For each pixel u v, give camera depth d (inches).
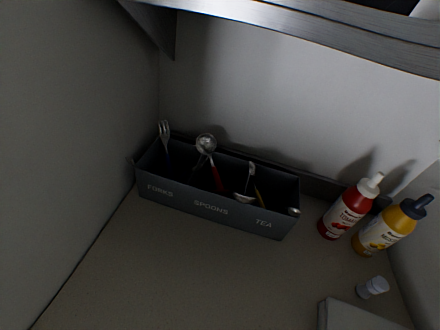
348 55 13.51
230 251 16.63
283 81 15.98
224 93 17.90
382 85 14.07
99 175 14.09
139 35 13.41
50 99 8.65
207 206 16.98
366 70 13.77
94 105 11.58
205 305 13.49
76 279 13.12
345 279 16.11
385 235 15.35
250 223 17.06
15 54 6.88
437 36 6.10
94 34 9.80
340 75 14.50
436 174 16.13
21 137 7.89
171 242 16.35
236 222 17.44
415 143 16.05
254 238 17.78
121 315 12.20
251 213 16.18
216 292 14.22
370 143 17.20
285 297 14.58
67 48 8.65
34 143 8.51
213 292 14.19
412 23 6.04
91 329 11.46
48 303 12.10
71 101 9.83
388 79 13.71
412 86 13.56
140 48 14.07
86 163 12.38
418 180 17.64
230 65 16.21
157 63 17.18
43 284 11.26
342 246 18.35
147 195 18.22
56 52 8.22
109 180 15.54
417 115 14.66
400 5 7.10
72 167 11.26
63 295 12.36
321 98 16.01
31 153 8.50
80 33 9.02
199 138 18.83
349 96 15.27
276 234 17.23
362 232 17.42
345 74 14.36
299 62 14.75
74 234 12.89
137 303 12.85
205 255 16.07
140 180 17.05
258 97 17.38
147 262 14.90
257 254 16.77
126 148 16.74
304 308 14.17
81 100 10.47
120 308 12.46
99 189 14.53
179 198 17.24
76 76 9.63
